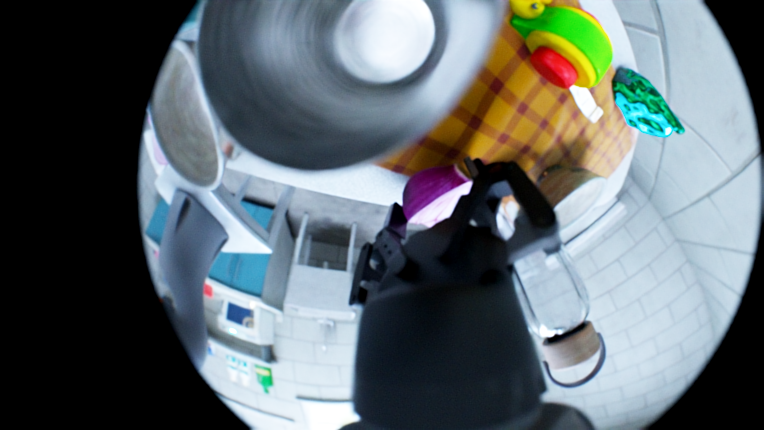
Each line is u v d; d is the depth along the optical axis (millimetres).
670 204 476
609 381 518
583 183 164
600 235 1169
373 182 186
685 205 304
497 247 73
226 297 441
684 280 423
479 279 65
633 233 988
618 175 350
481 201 102
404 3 76
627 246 1009
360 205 1419
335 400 562
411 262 88
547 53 88
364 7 72
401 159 172
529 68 130
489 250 73
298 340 824
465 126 163
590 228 958
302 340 850
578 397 635
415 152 172
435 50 100
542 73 113
